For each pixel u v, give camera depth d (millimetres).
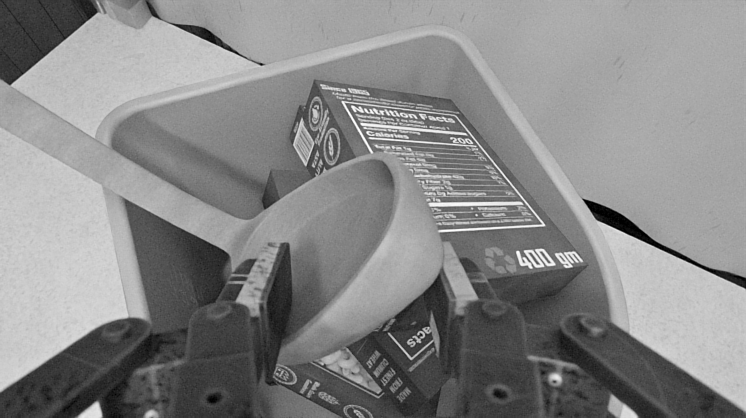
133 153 331
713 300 565
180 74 661
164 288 299
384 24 518
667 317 550
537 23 427
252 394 63
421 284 109
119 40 682
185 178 391
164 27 701
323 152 317
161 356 87
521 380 66
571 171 571
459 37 369
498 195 307
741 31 362
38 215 547
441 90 416
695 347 536
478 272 122
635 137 494
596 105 479
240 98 344
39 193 560
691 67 401
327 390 352
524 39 447
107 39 681
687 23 369
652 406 69
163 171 369
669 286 569
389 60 376
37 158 581
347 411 361
